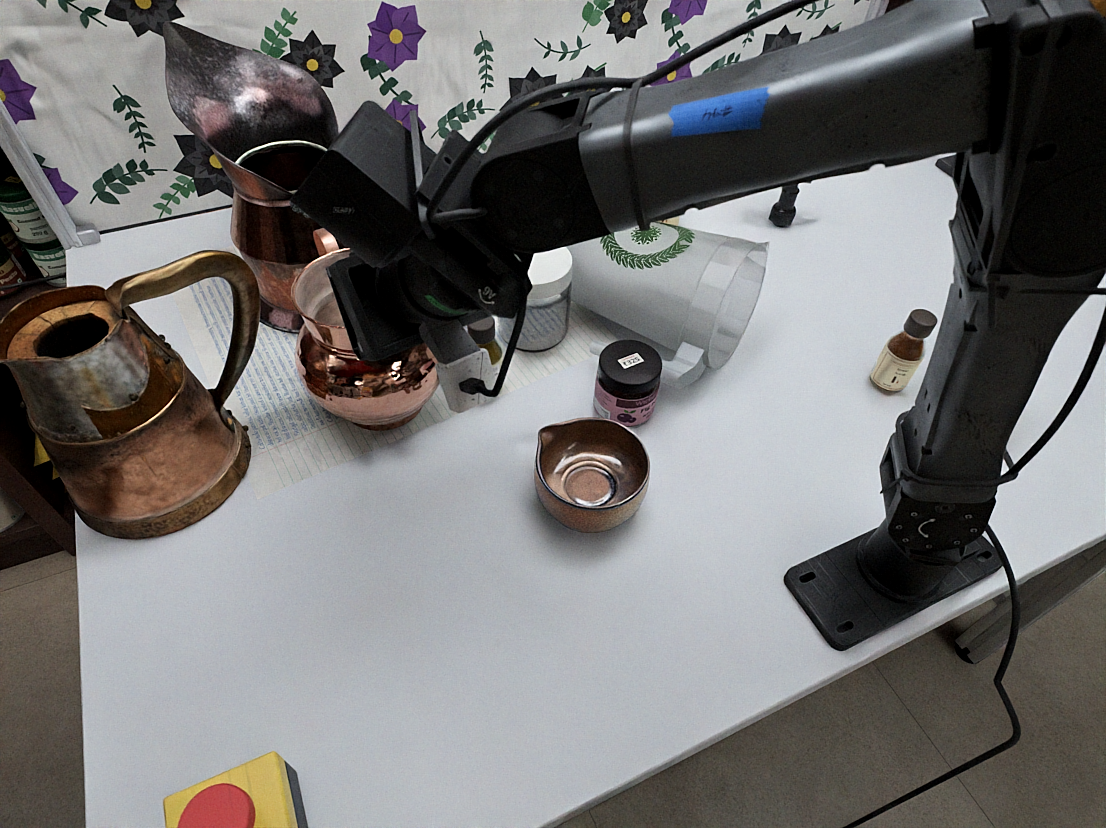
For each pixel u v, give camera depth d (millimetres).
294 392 710
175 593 567
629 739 508
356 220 379
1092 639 1355
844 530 629
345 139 359
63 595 1337
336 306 680
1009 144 277
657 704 525
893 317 817
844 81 289
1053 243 305
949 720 1247
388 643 547
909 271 875
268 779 434
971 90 276
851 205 965
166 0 725
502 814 474
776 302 827
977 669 1308
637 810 1137
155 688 519
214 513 616
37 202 791
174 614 556
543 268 693
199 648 539
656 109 325
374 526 614
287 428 680
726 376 746
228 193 895
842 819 1140
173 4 730
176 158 839
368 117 377
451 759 495
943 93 280
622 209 346
